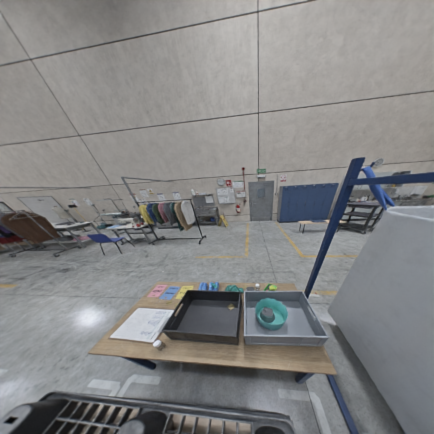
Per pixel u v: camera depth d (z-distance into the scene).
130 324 0.825
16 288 2.172
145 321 0.838
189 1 2.686
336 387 0.878
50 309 1.706
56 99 3.748
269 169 4.394
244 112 3.611
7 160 4.855
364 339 0.859
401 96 3.231
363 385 0.904
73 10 2.850
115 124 3.980
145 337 0.744
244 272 2.207
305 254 2.655
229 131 3.878
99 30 2.980
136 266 2.611
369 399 0.844
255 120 3.692
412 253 0.518
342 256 2.498
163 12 2.783
